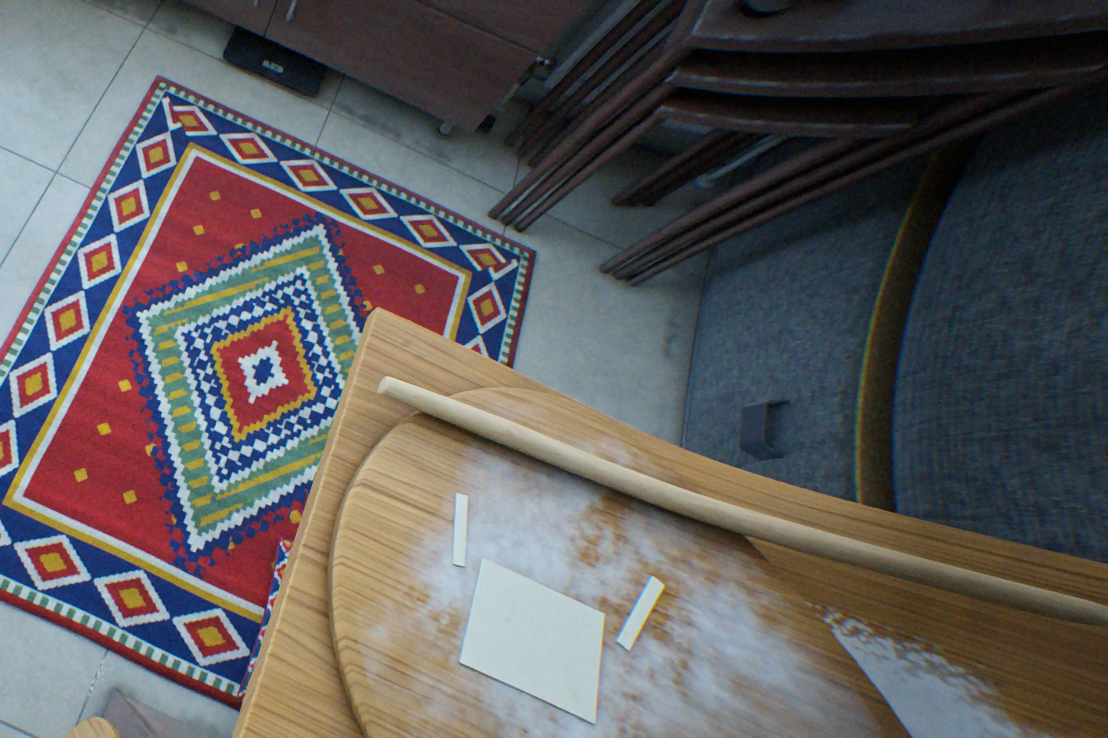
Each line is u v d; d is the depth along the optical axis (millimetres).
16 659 1175
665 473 551
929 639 547
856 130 1293
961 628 553
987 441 1165
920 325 1298
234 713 1198
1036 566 577
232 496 1329
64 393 1352
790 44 1202
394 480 511
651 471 550
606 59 1613
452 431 534
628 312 1655
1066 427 1142
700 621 508
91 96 1633
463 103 1580
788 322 1433
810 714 495
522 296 1611
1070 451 1128
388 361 569
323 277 1543
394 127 1749
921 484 1177
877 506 1211
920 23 1199
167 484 1318
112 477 1306
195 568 1269
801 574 554
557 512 523
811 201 1407
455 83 1543
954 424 1192
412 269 1588
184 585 1255
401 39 1503
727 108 1297
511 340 1561
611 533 524
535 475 532
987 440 1166
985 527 1121
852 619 545
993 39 1207
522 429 520
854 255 1434
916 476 1185
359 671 457
